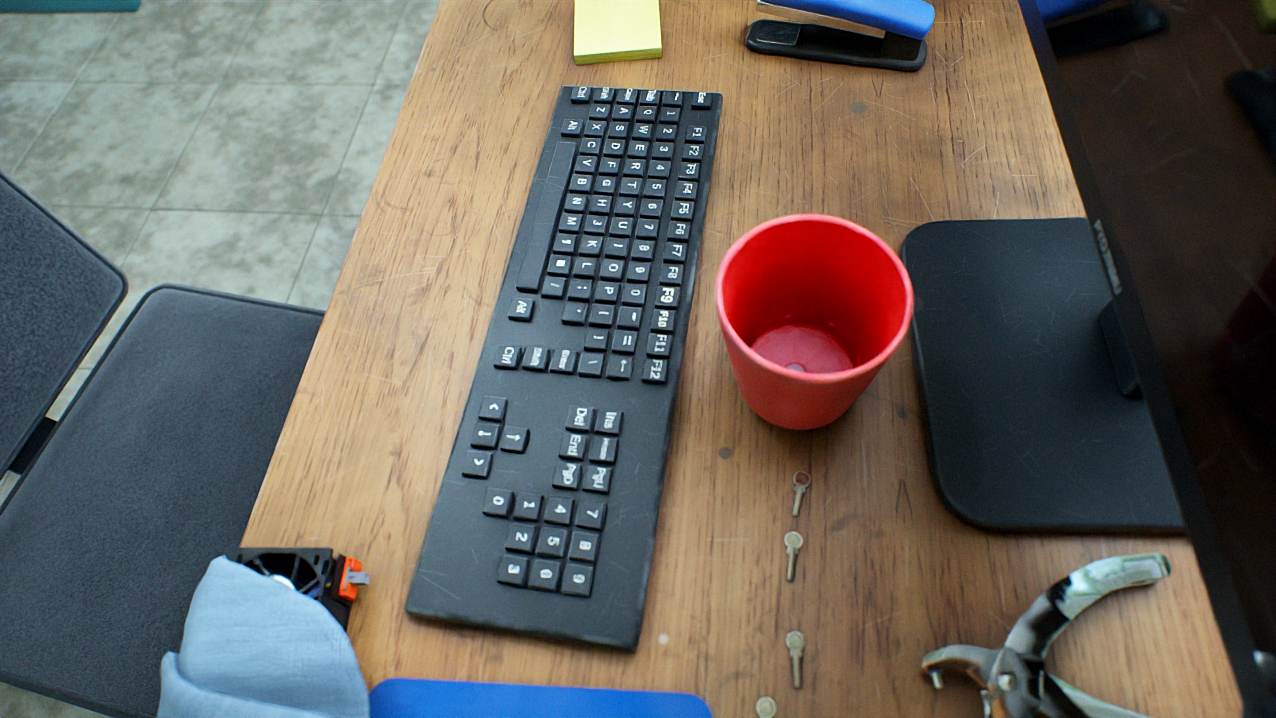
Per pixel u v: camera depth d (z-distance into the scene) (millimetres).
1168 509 420
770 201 569
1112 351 464
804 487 455
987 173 564
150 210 1675
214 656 387
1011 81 609
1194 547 321
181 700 380
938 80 616
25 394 832
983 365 473
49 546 787
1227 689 386
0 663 749
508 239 572
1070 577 406
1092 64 402
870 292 446
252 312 927
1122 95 373
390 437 498
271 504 482
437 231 582
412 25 1916
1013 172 563
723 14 679
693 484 465
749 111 617
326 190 1659
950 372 473
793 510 448
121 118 1835
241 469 822
